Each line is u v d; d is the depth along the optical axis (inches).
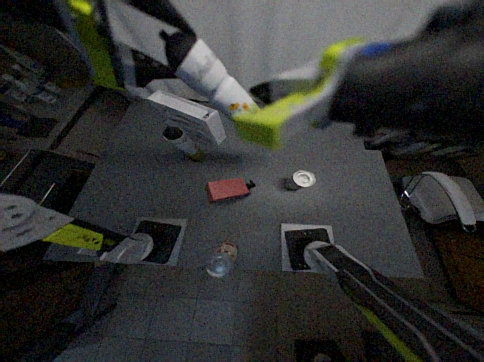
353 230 17.99
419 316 5.96
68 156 33.12
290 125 2.81
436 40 2.16
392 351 33.20
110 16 15.38
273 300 41.43
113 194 19.72
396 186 54.13
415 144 49.27
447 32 2.12
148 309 40.50
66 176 27.05
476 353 4.58
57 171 25.74
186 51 5.85
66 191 45.80
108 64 6.11
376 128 3.39
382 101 2.90
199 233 17.77
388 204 19.33
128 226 18.06
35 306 27.79
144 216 18.56
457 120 2.49
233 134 23.95
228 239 17.51
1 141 29.58
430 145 50.13
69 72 38.74
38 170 23.45
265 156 22.26
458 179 36.61
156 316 39.92
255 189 20.10
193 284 42.87
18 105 30.84
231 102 8.20
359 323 39.51
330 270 10.07
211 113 16.78
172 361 36.43
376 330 38.95
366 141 22.94
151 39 17.33
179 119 19.56
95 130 38.53
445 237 42.98
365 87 2.93
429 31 2.25
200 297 41.64
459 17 2.03
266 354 37.01
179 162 21.77
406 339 5.22
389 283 7.62
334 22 15.17
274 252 16.97
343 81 3.13
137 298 41.48
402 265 16.50
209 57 6.35
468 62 2.08
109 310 38.41
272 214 18.73
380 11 13.85
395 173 57.90
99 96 39.59
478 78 2.07
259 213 18.78
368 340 36.41
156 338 38.13
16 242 5.57
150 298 41.49
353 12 14.28
